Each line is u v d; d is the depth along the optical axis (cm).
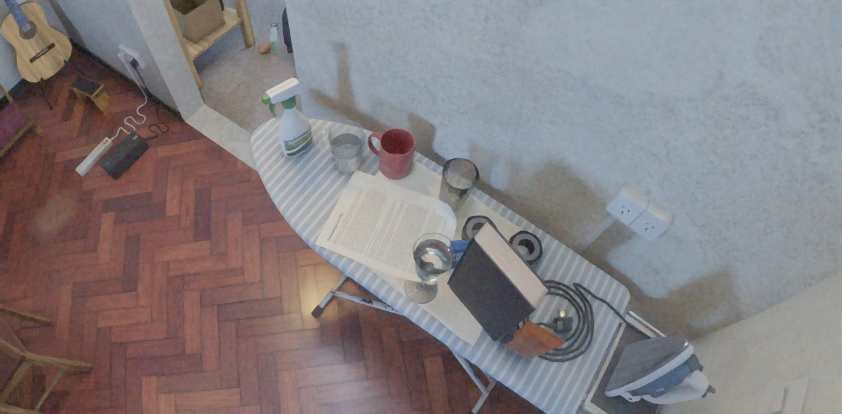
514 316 75.3
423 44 85.0
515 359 88.2
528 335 74.2
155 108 231.1
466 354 89.3
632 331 90.9
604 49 60.2
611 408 83.8
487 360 88.3
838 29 30.5
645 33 53.4
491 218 101.9
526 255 98.2
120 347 175.1
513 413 164.4
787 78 41.2
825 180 45.0
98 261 192.1
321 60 110.7
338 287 185.1
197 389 168.6
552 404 84.0
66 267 190.6
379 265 97.0
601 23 57.2
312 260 192.6
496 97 83.7
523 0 63.1
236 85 236.7
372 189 105.1
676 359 65.0
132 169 213.8
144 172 212.8
